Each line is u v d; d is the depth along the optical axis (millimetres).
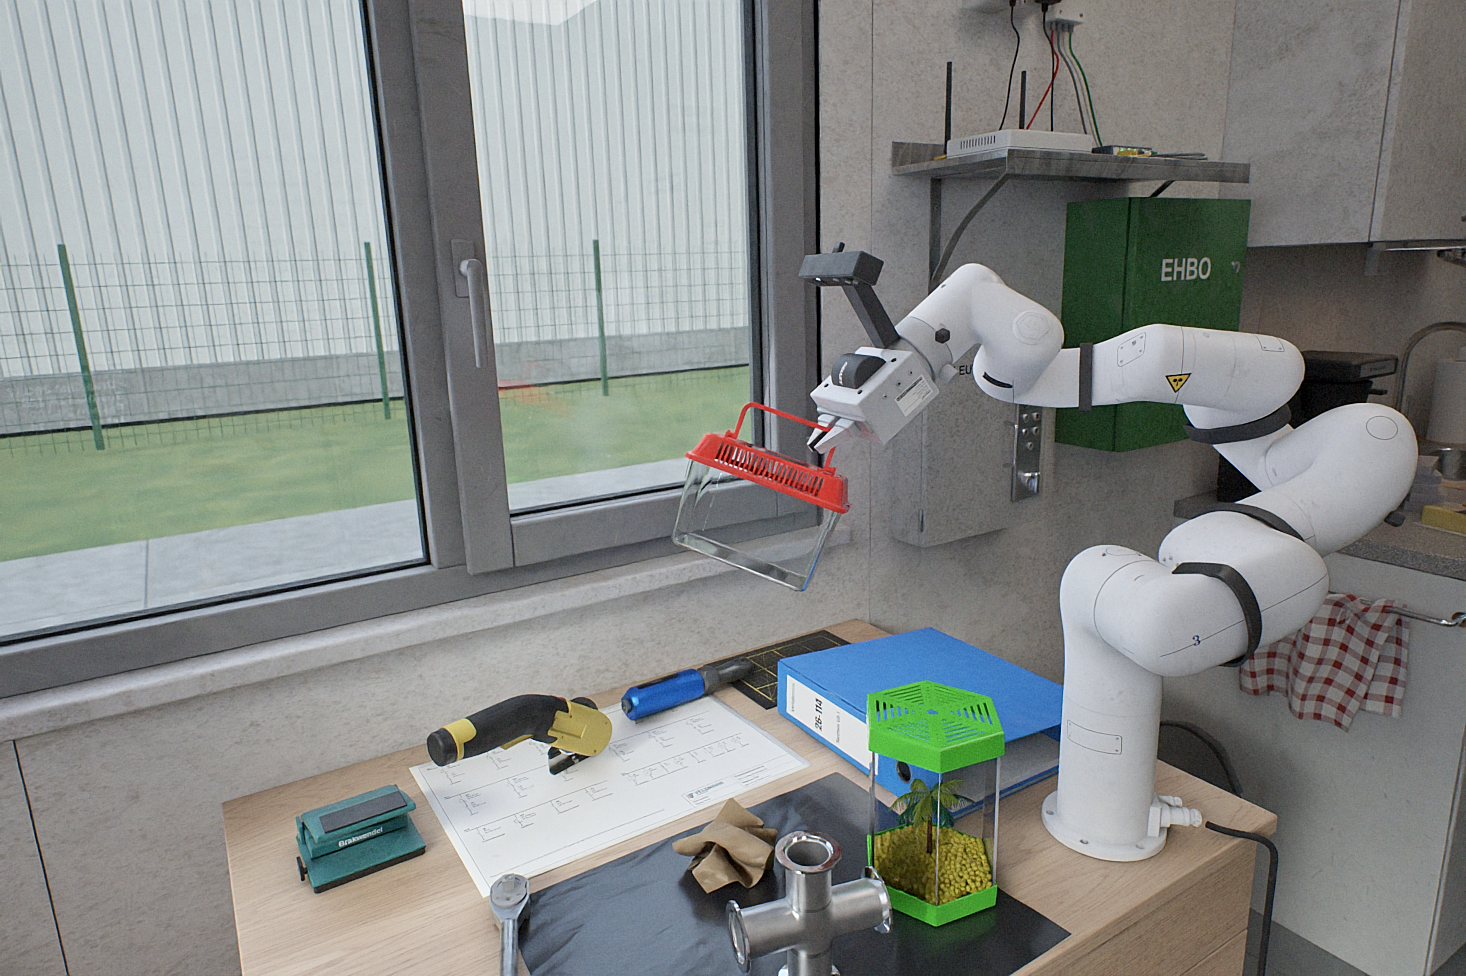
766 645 1480
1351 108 1709
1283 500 910
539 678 1283
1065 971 837
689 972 793
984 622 1782
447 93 1073
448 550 1195
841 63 1370
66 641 988
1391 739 1750
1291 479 936
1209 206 1682
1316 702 1805
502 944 805
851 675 1190
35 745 975
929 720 844
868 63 1397
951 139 1514
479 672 1233
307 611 1114
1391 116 1659
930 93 1473
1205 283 1719
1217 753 1828
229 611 1067
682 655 1408
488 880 924
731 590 1436
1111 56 1687
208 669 1024
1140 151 1480
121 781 1025
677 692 1260
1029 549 1817
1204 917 966
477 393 1156
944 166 1360
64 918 1019
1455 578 1625
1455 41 1720
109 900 1040
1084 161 1346
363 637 1107
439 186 1087
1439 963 1800
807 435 1482
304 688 1114
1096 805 931
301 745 1124
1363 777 1804
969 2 1465
